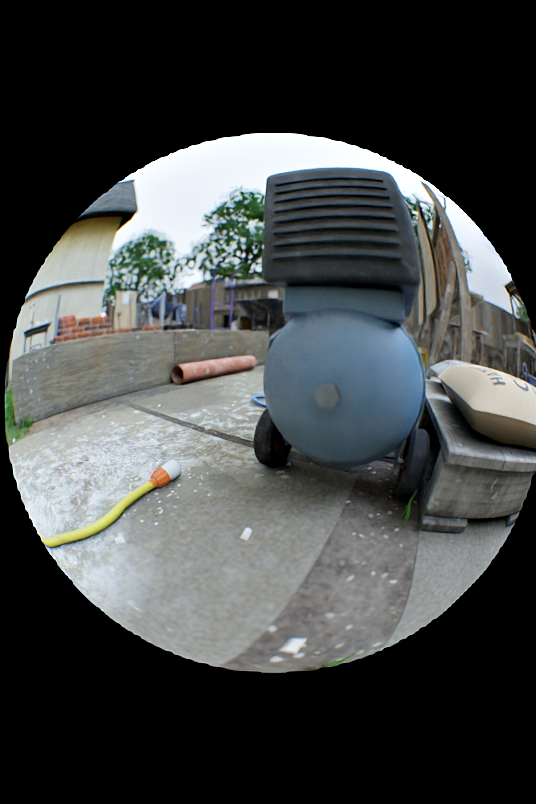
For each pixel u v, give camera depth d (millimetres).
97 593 125
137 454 512
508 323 2574
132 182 3841
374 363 266
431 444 559
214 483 438
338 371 281
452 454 252
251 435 671
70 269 3141
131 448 536
